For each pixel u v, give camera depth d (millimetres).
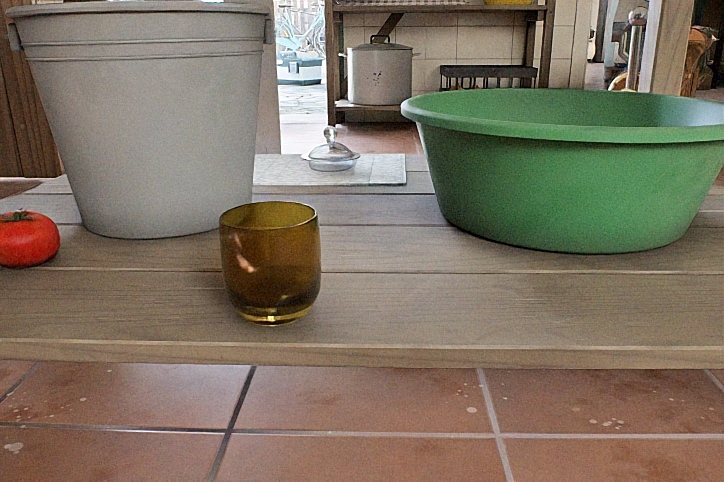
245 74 633
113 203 618
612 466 569
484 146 557
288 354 423
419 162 1012
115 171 599
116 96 561
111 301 490
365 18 2698
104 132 579
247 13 607
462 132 569
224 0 1285
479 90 832
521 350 414
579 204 544
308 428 633
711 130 492
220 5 563
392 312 467
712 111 677
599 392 689
